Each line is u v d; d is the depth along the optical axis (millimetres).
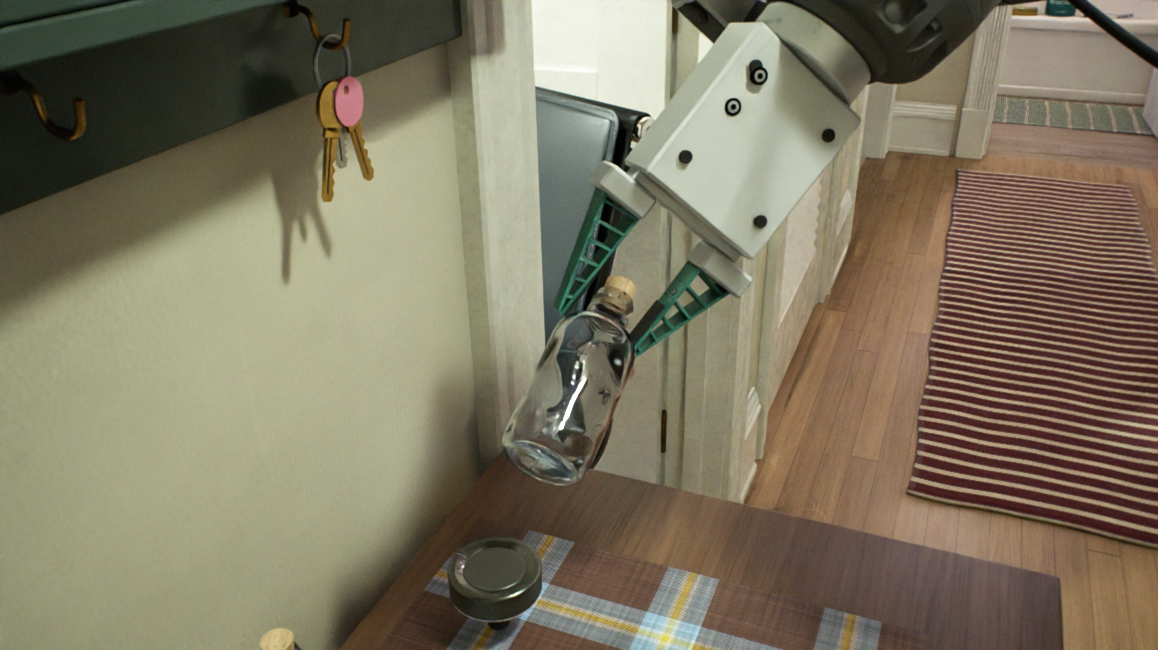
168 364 451
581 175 1196
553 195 1224
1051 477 2009
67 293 393
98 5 295
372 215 588
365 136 568
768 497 1978
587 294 1223
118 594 445
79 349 403
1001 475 2016
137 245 422
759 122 424
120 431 431
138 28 309
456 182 679
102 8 296
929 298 2784
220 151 460
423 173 636
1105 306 2704
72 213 389
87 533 423
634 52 1463
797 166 434
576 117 1202
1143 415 2208
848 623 585
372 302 604
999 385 2339
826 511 1934
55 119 361
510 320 762
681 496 701
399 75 591
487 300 717
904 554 641
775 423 2221
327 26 500
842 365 2451
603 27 1461
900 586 615
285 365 533
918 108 3923
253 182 485
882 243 3152
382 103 579
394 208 610
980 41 3722
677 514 683
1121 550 1815
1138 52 411
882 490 1991
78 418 408
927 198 3518
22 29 272
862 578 622
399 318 638
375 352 617
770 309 1924
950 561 634
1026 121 4351
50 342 389
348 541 624
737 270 450
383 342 624
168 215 436
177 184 438
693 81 434
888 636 575
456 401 735
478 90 646
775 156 430
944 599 604
